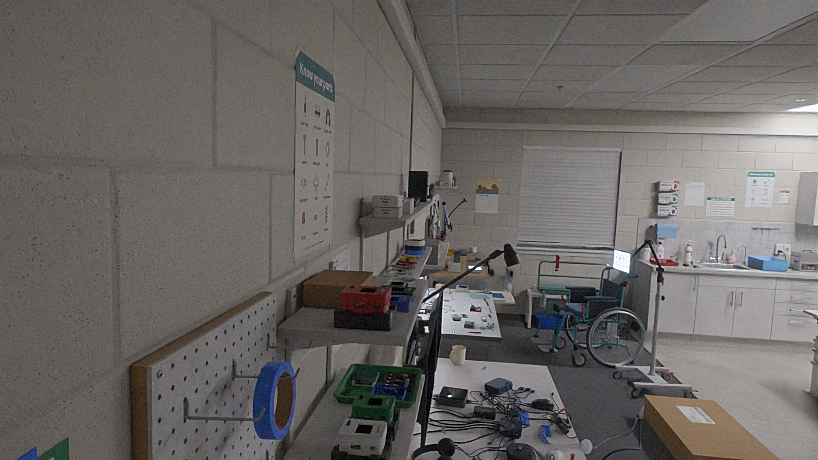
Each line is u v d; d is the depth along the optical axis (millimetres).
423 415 1725
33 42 407
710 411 3824
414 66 2908
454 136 6526
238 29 764
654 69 4003
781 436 3855
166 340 615
